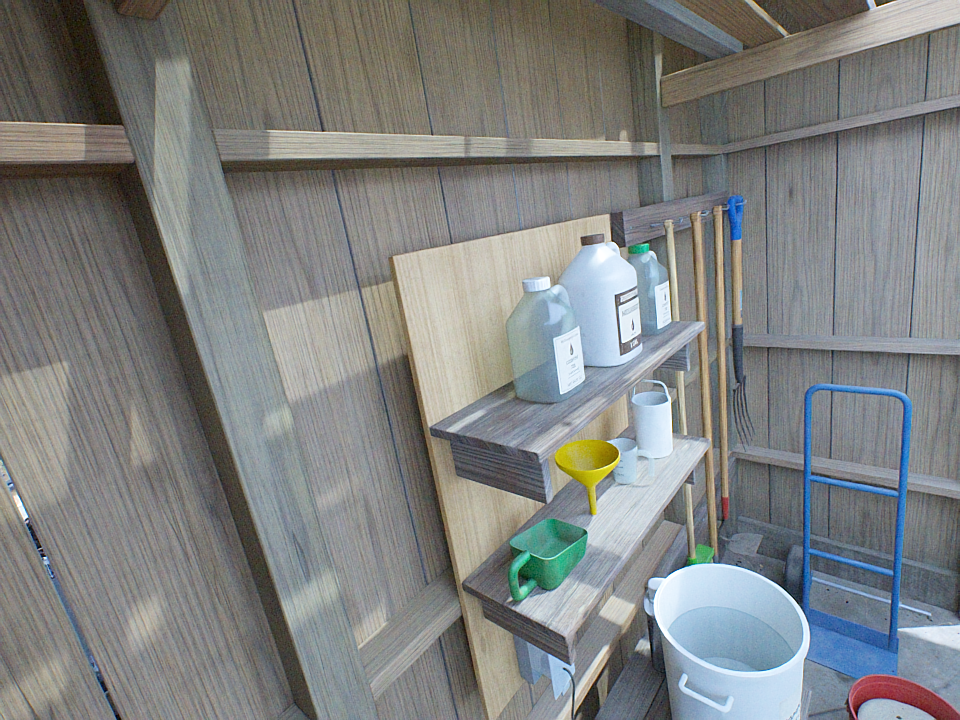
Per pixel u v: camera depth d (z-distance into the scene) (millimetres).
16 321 530
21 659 547
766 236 2177
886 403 2060
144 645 636
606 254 991
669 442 1259
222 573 706
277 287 746
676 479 1157
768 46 1364
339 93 809
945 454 1982
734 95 2086
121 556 613
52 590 564
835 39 1270
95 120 572
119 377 602
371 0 847
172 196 560
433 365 855
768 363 2317
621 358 998
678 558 1808
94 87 549
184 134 566
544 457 708
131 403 613
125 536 615
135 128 531
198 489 676
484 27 1065
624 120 1586
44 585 558
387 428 919
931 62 1686
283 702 787
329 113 797
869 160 1866
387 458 922
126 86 523
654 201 1669
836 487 2284
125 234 600
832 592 2285
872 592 2250
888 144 1818
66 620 575
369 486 894
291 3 741
